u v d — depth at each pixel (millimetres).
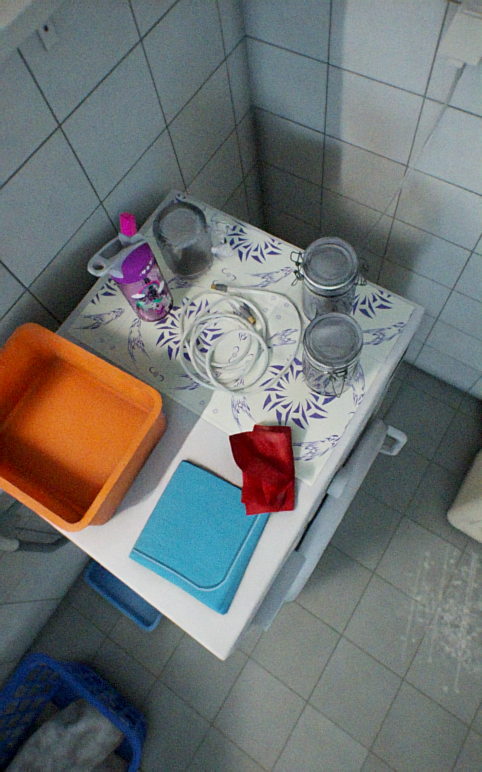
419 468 1495
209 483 674
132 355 768
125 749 1303
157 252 836
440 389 1579
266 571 633
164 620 1413
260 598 626
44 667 1258
